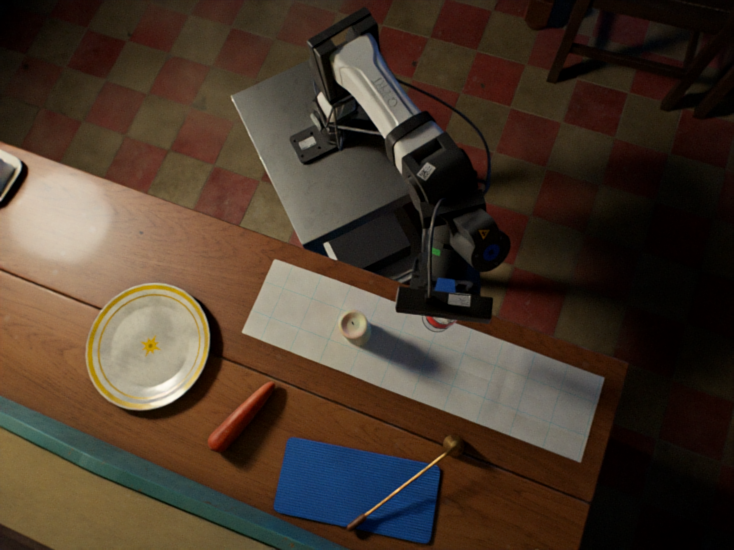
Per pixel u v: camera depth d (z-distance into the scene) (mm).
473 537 943
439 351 1026
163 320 1075
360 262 1741
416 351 1029
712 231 1940
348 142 1186
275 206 2085
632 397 1818
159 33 2327
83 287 1111
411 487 966
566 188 2020
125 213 1147
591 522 1731
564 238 1972
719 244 1927
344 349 1039
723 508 1714
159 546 705
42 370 1073
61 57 2332
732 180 1982
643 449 1774
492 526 945
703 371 1822
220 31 2308
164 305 1082
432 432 991
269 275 1088
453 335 1032
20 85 2310
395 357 1029
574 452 965
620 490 1748
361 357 1033
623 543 1709
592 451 964
